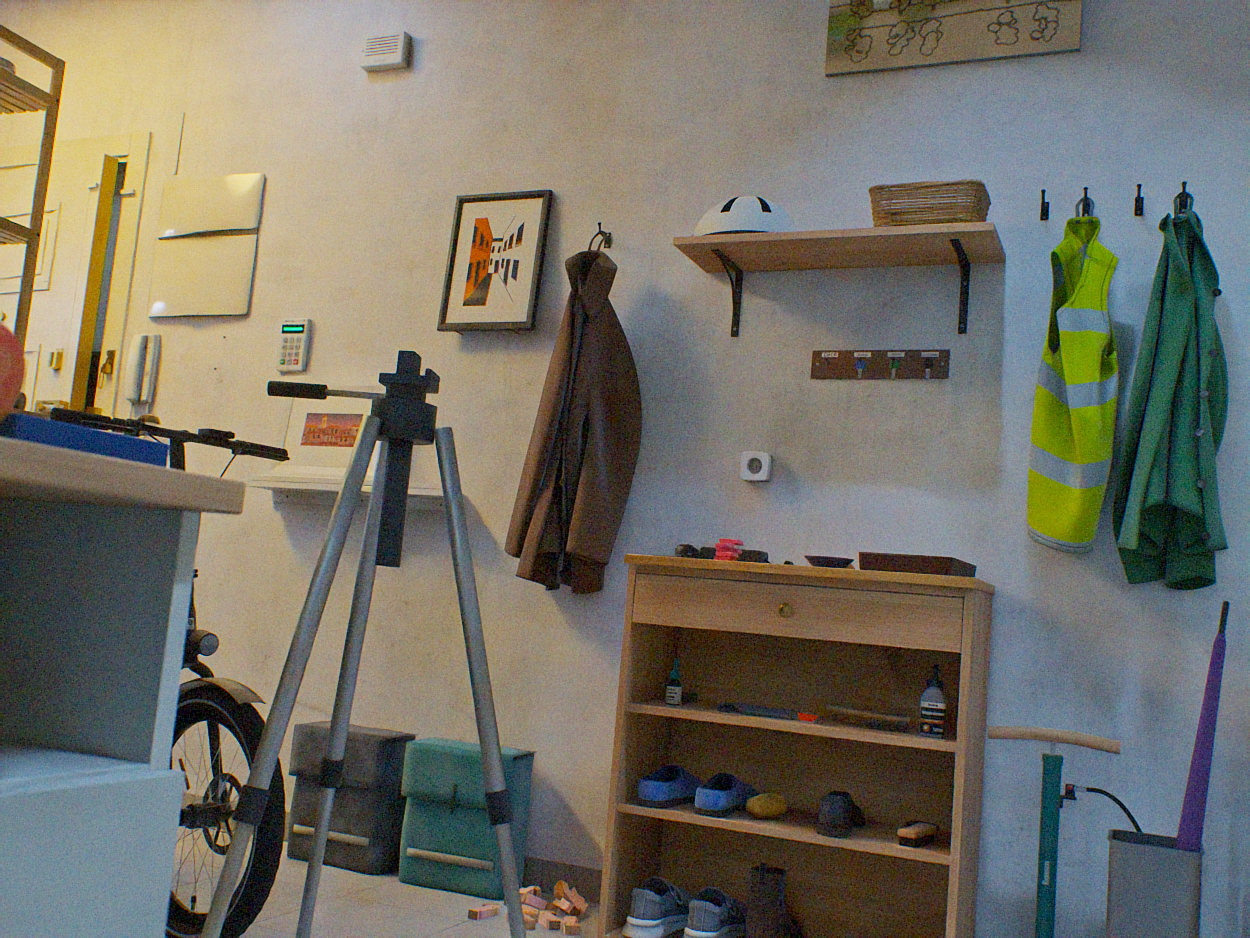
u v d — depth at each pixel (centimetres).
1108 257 261.6
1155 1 274.5
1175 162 268.1
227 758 349.9
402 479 160.4
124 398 385.5
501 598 321.0
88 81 412.2
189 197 382.0
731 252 290.3
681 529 303.2
